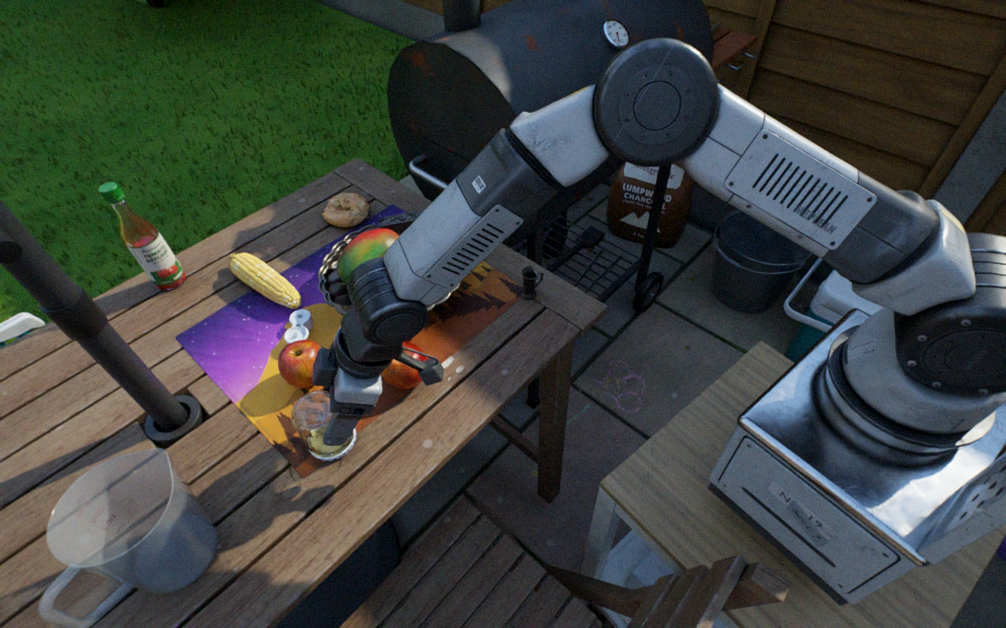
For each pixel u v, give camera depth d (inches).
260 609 24.93
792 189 18.22
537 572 35.63
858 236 18.59
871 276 19.06
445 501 57.17
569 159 18.79
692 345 69.92
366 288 22.10
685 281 77.59
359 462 29.63
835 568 24.22
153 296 38.71
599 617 49.76
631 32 43.17
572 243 83.50
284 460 29.81
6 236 18.29
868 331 23.93
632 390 65.62
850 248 18.77
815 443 23.29
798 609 27.52
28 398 32.96
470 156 42.47
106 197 33.27
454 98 39.79
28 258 21.97
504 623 33.73
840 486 22.01
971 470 22.31
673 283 77.40
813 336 61.67
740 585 21.70
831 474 22.36
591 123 18.26
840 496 21.85
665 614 23.96
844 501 21.78
